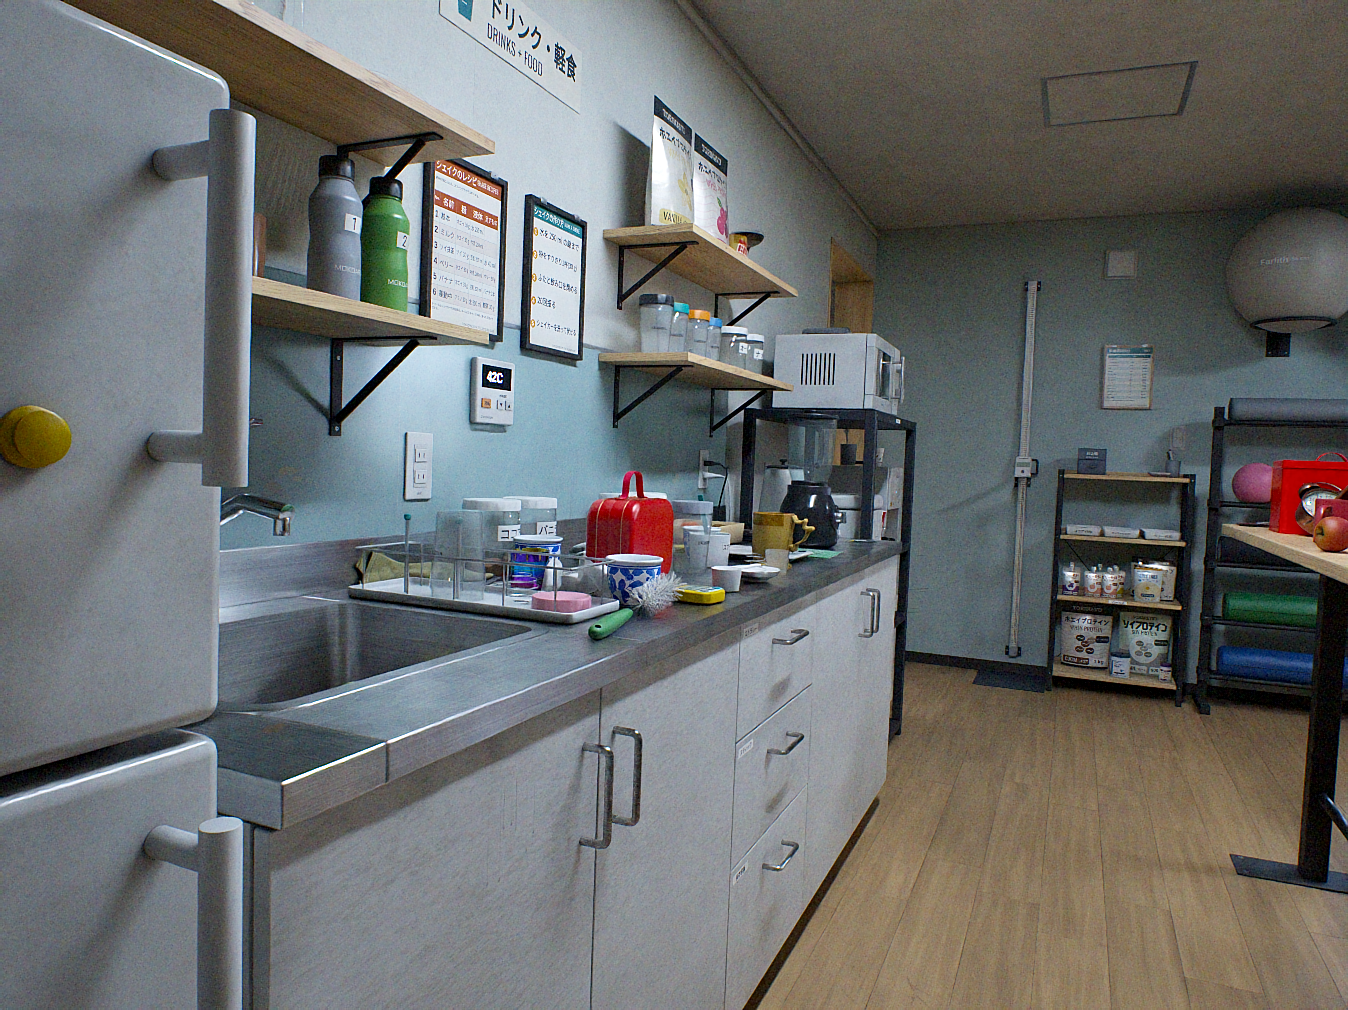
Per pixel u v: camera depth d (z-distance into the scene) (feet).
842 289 16.586
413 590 4.741
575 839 3.347
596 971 3.558
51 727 1.460
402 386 5.166
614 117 7.275
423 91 5.189
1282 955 6.673
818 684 6.544
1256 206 14.093
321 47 3.576
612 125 7.252
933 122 11.262
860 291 16.454
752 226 10.392
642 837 3.891
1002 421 15.778
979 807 9.477
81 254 1.466
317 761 2.159
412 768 2.421
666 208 7.179
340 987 2.264
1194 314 14.555
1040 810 9.448
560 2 6.455
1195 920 7.179
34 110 1.385
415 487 5.285
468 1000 2.774
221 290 1.504
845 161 12.864
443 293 5.403
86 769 1.549
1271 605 13.418
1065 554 15.420
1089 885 7.747
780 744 5.737
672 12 8.157
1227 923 7.142
